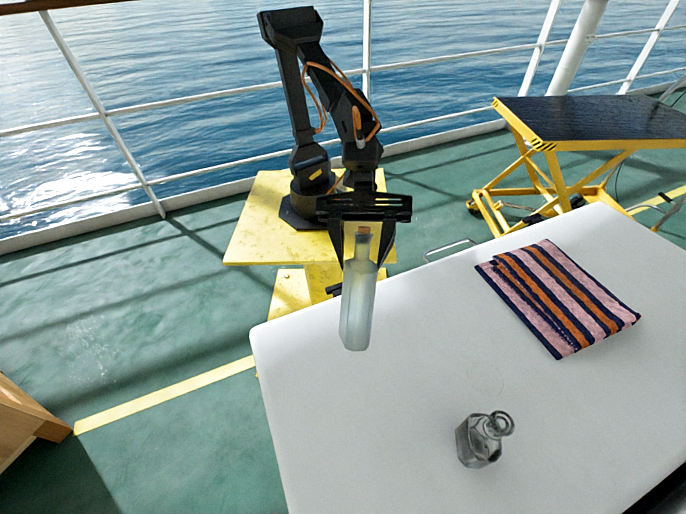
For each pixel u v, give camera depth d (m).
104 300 1.382
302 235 0.769
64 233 1.688
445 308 0.591
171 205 1.835
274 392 0.489
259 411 1.027
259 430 0.986
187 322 1.286
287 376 0.506
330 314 0.590
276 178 0.966
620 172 2.009
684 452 0.410
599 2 1.681
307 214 0.791
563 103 1.241
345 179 0.473
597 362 0.504
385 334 0.556
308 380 0.501
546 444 0.424
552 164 1.115
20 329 1.283
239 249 0.741
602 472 0.398
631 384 0.477
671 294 0.595
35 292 1.428
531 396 0.471
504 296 0.597
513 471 0.404
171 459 0.933
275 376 0.507
